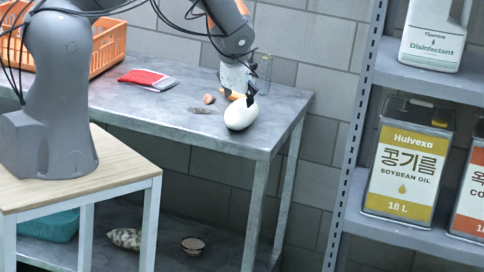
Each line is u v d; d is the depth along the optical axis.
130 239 2.956
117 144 2.220
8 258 1.860
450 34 2.353
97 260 2.894
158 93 2.691
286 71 2.942
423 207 2.519
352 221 2.539
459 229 2.503
